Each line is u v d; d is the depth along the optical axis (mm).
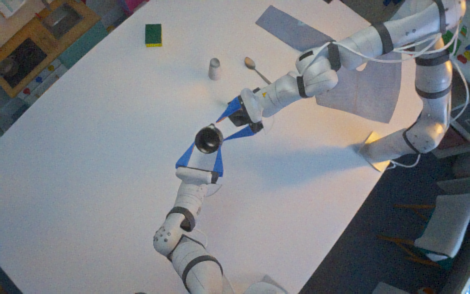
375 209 1920
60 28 1544
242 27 1169
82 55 1606
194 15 1165
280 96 622
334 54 543
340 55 551
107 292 883
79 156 985
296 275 947
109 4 1952
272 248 964
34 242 898
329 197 1023
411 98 1157
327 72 550
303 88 579
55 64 1491
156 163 1002
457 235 1204
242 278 932
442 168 2041
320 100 1112
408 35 511
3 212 911
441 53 594
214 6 1184
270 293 304
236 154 1034
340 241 1848
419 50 613
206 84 1092
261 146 1049
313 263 962
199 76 1098
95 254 910
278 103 637
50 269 882
